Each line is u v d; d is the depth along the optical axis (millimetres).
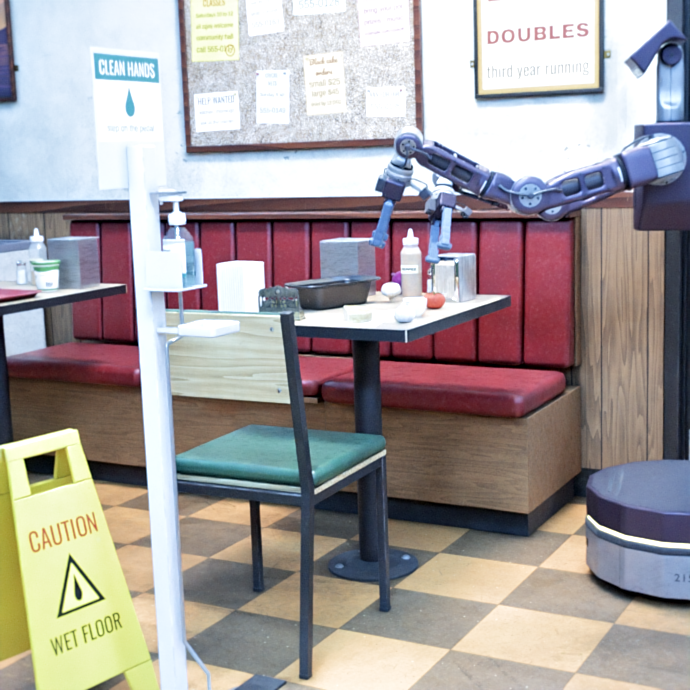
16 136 4887
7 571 2496
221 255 4356
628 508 2968
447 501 3604
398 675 2634
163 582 2344
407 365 3934
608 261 3769
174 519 2341
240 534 3662
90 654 2436
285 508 3918
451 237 3907
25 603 2348
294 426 2560
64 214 4828
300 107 4203
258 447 2855
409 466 3648
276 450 2820
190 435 4042
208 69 4364
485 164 3918
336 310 3186
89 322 4690
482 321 3880
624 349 3790
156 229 2248
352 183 4168
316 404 3776
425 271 3963
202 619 2993
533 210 2766
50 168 4826
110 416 4202
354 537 3596
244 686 2288
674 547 2917
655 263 3698
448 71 3929
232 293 3047
